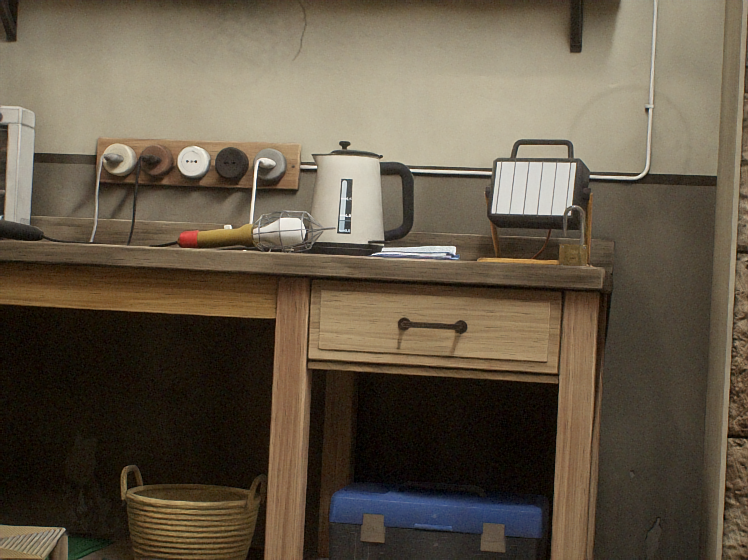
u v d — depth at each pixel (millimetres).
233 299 2690
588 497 2561
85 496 3284
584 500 2558
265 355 3215
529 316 2578
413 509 2751
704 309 3046
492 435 3121
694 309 3049
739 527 2349
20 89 3330
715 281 2876
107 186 3288
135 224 3252
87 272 2742
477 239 3113
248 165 3206
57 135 3312
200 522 2801
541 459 3101
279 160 3164
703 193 3050
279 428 2660
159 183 3250
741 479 2350
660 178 3067
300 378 2654
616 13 3090
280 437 2659
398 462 3157
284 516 2655
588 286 2535
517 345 2581
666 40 3070
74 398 3293
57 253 2713
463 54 3147
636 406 3067
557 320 2572
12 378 3321
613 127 3087
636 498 3064
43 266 2758
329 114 3199
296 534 2653
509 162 2935
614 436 3074
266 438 3211
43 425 3305
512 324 2583
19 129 3064
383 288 2629
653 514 3057
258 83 3229
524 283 2555
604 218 3086
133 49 3283
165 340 3257
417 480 3148
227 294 2692
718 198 2923
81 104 3303
